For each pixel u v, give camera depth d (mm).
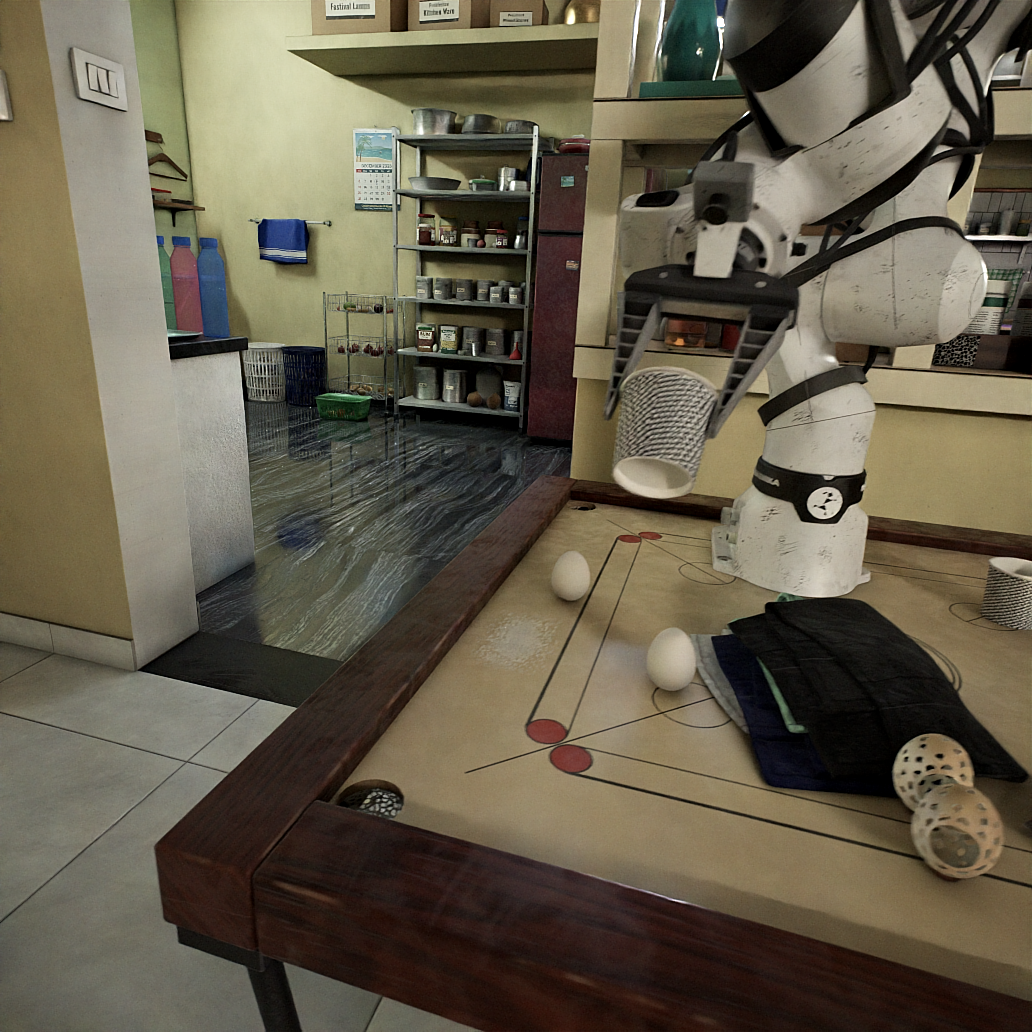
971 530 1012
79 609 1759
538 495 1076
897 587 850
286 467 3572
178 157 5074
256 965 415
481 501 3189
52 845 1235
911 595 829
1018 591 746
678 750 534
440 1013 373
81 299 1483
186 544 1865
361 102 4695
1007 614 759
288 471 3505
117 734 1524
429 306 4967
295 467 3580
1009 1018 332
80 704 1620
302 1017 973
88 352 1518
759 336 464
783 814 475
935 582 870
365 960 379
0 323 1565
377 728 525
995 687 644
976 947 387
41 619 1810
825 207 544
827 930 392
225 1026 958
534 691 600
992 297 1049
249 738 1530
